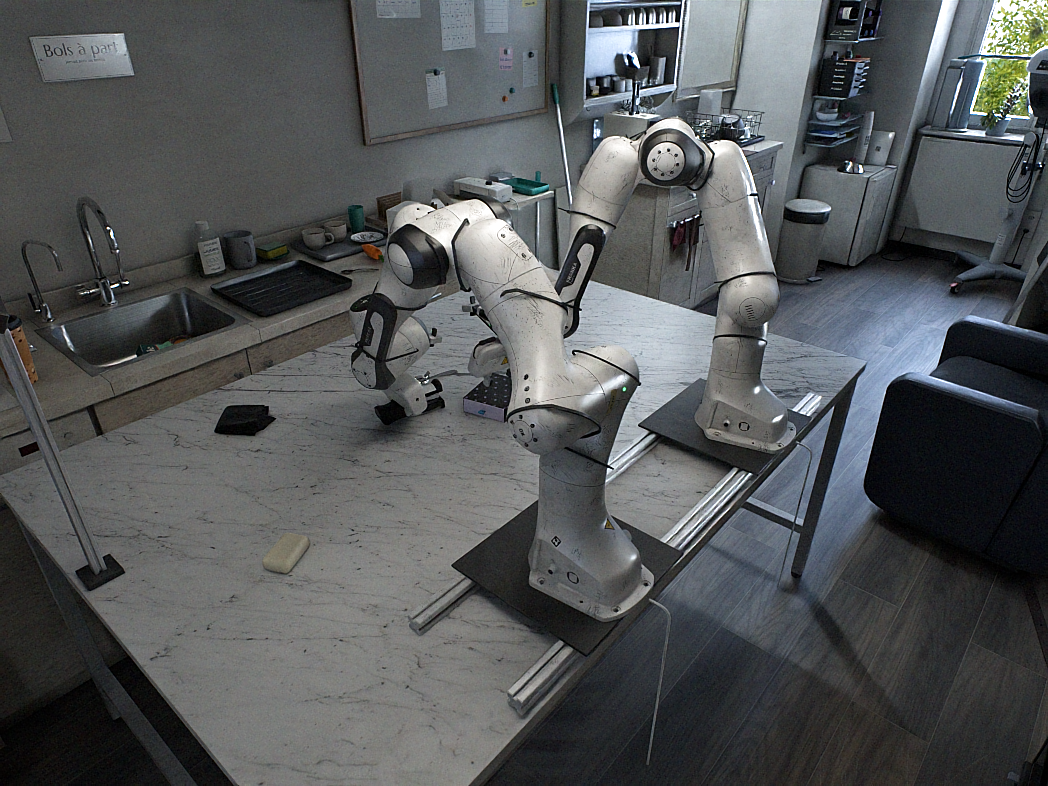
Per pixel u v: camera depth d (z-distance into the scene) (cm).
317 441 161.6
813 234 451.0
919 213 502.3
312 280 226.0
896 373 359.7
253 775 93.2
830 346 386.8
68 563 127.5
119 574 124.6
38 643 179.1
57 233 200.4
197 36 210.8
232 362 194.0
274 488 146.5
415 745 96.8
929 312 426.8
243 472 151.3
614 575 111.2
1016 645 211.3
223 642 112.1
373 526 136.1
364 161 270.4
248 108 229.7
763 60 452.2
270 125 237.3
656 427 159.8
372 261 242.8
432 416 170.9
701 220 383.9
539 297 101.2
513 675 106.6
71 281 207.3
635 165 135.9
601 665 205.3
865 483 259.1
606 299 234.7
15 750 182.7
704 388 175.3
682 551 130.0
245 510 140.3
